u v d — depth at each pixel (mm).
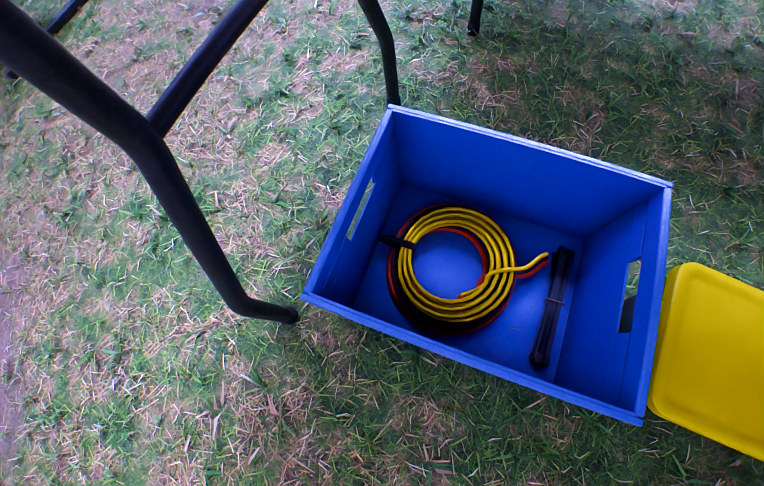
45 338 591
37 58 132
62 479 500
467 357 320
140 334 578
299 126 703
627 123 642
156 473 497
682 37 712
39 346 586
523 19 761
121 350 571
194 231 276
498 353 514
